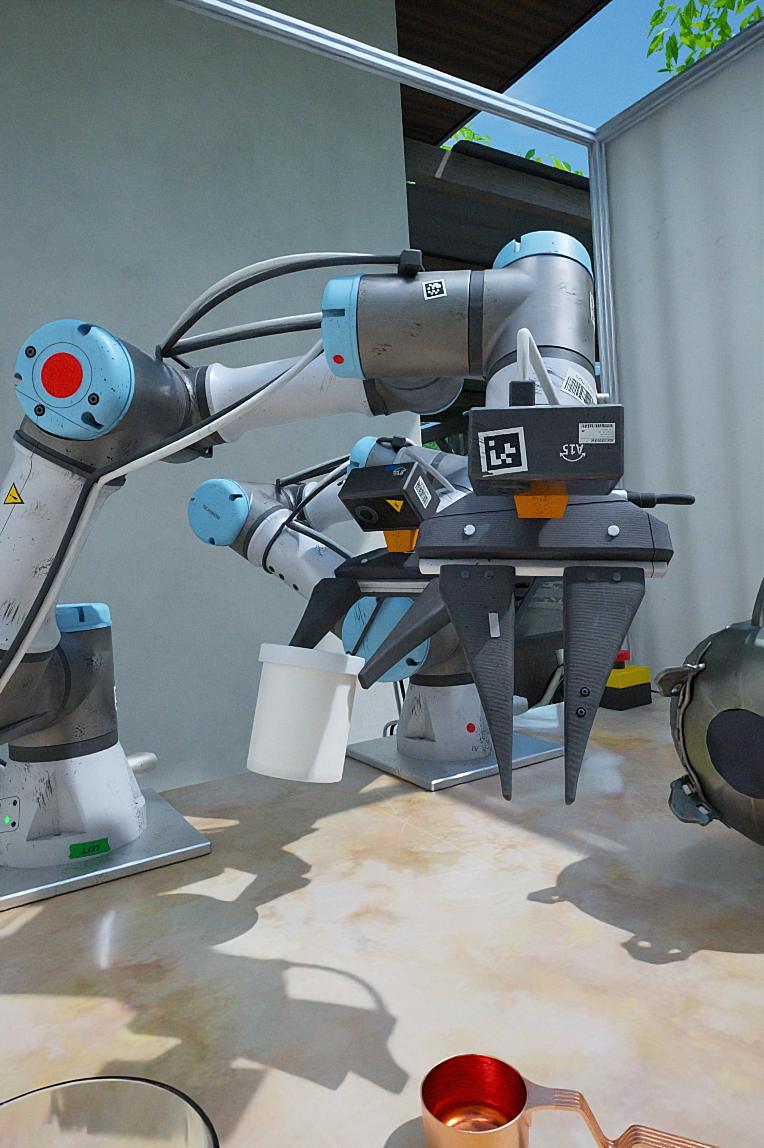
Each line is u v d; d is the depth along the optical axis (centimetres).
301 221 150.1
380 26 161.3
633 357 116.3
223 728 139.3
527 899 50.8
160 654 133.3
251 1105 33.2
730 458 103.8
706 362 106.2
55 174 125.5
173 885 56.5
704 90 103.6
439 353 43.7
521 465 31.6
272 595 145.1
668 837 59.8
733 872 53.0
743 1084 32.6
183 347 53.5
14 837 59.1
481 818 66.5
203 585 137.8
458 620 37.3
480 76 217.0
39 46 124.5
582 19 194.6
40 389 46.3
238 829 67.4
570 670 35.4
